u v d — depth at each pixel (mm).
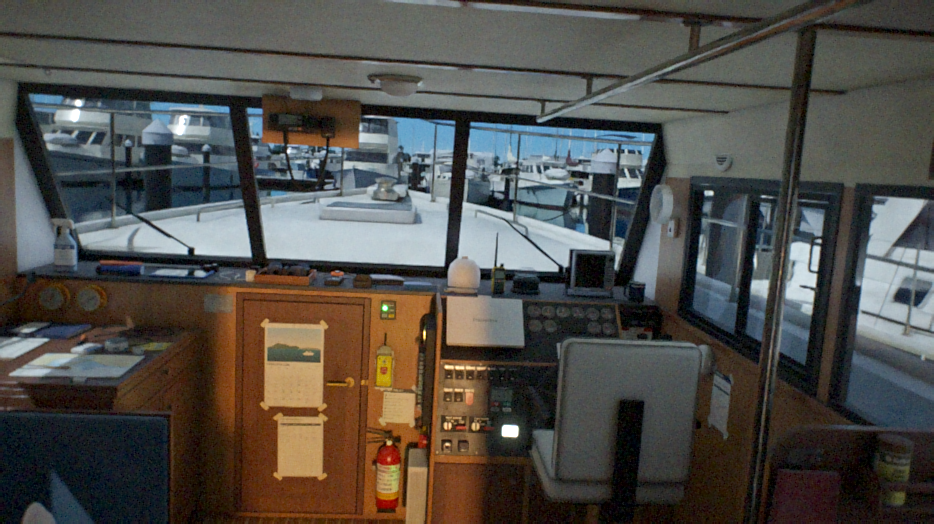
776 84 1748
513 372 3051
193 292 3229
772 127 2230
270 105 2887
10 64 2303
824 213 2020
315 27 1347
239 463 3353
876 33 1079
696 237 2998
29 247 3278
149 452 2254
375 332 3314
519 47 1435
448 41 1414
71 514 2265
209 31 1462
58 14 1370
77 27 1510
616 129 3218
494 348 3060
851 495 1211
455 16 1173
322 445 3368
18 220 3178
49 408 2274
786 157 1119
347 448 3379
